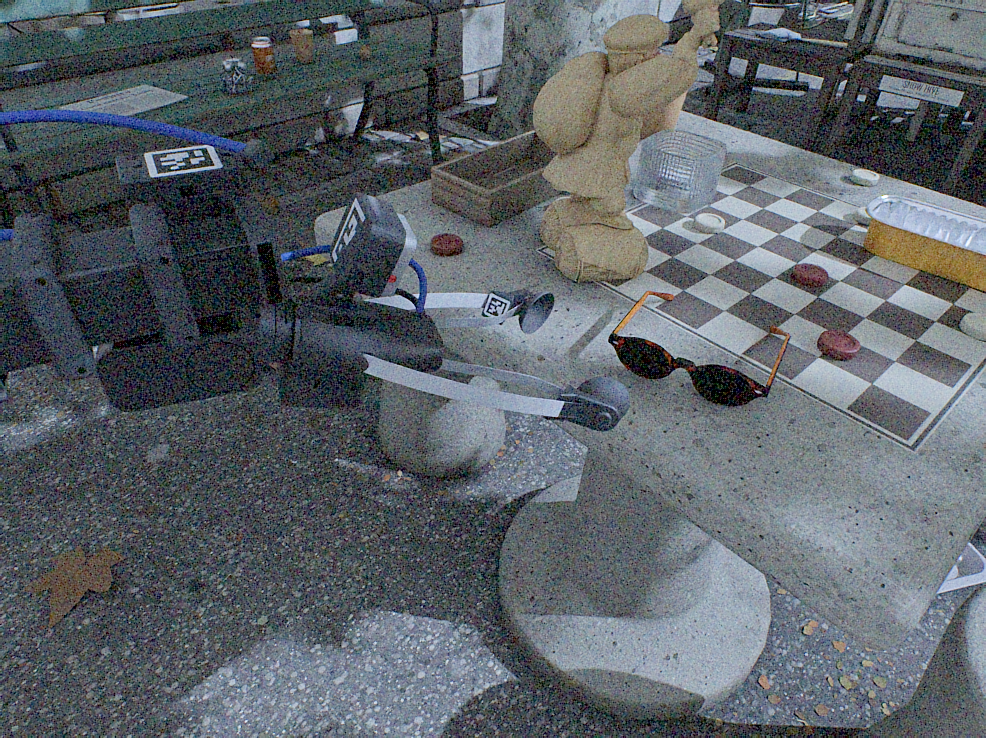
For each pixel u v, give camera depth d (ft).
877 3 10.933
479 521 4.506
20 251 0.794
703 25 1.815
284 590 4.045
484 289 2.252
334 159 9.242
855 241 2.624
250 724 3.438
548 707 3.564
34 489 4.569
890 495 1.603
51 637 3.757
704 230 2.620
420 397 4.434
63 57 6.413
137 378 1.044
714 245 2.555
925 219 2.582
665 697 3.453
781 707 3.612
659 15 14.390
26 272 0.765
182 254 0.871
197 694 3.545
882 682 3.738
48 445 4.890
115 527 4.353
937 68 8.599
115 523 4.377
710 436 1.739
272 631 3.837
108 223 7.577
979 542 4.527
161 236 0.849
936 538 1.509
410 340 1.406
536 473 4.863
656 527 3.193
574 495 4.410
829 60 9.210
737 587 3.912
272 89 6.836
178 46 7.654
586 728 3.488
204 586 4.045
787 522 1.535
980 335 2.111
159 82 6.871
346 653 3.753
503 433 5.046
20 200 7.194
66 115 0.944
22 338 0.823
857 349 2.001
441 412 4.497
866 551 1.473
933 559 1.470
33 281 0.770
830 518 1.542
